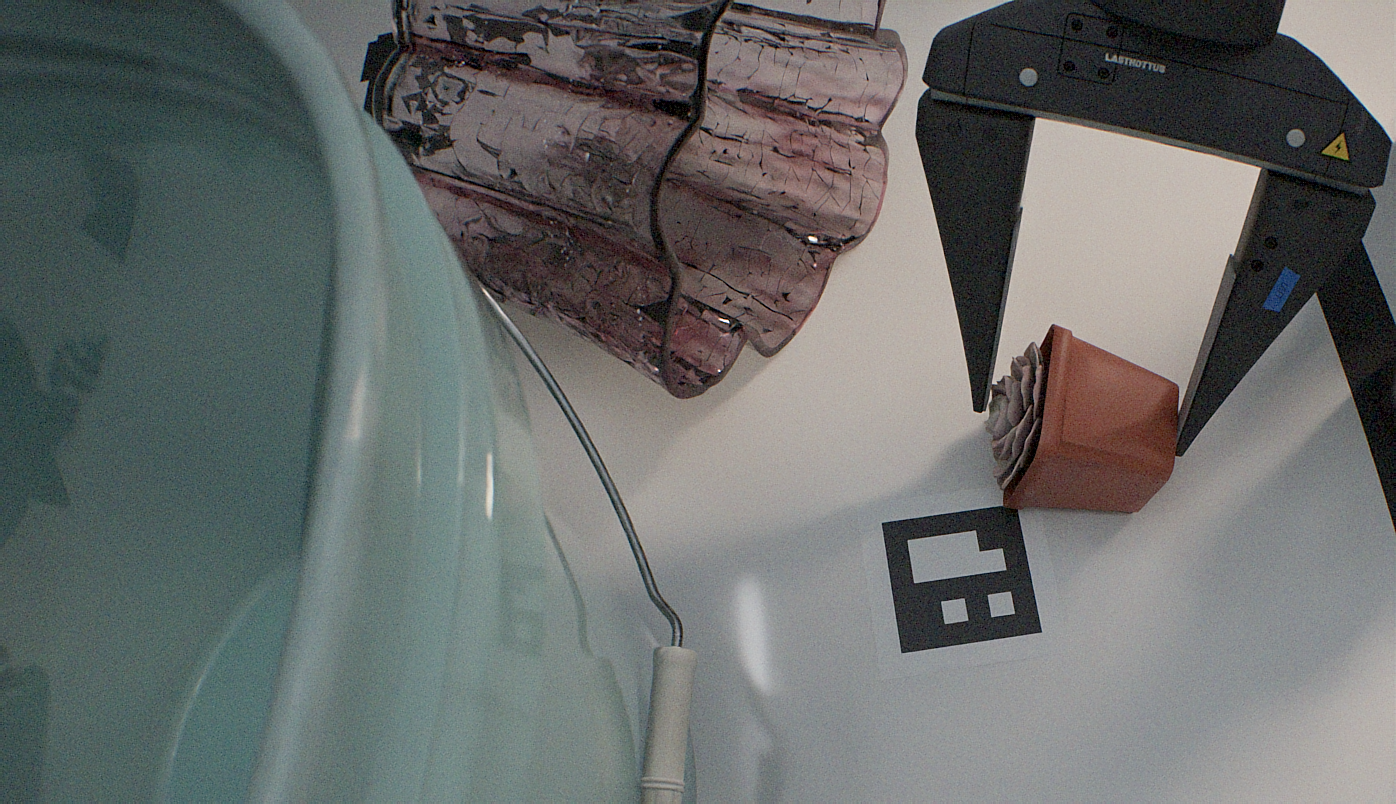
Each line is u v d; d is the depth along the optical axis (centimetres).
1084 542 40.2
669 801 27.1
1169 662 38.8
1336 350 43.1
